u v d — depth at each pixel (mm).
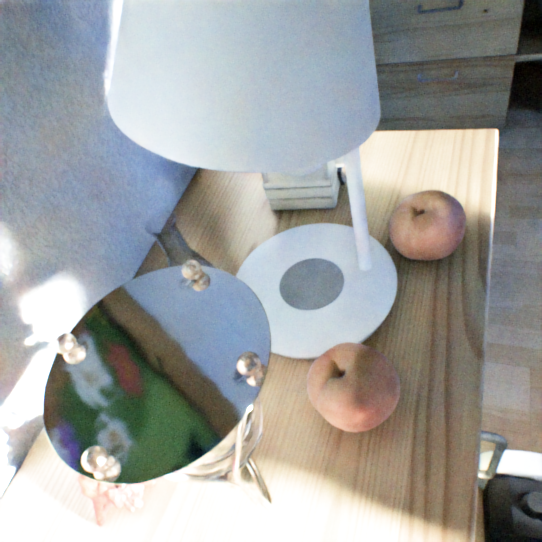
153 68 265
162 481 440
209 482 265
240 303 280
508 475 979
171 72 260
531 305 1395
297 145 276
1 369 460
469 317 468
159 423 245
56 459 482
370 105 306
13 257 461
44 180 485
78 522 435
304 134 275
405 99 1810
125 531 420
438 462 392
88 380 274
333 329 479
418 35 1607
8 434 475
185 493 428
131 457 235
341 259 535
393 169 633
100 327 297
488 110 1743
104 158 562
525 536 879
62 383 275
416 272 518
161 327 287
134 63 274
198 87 258
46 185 488
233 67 250
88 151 537
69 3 493
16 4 438
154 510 425
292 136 273
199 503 419
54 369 282
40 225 486
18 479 478
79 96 517
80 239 539
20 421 487
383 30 1629
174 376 262
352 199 438
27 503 460
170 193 693
